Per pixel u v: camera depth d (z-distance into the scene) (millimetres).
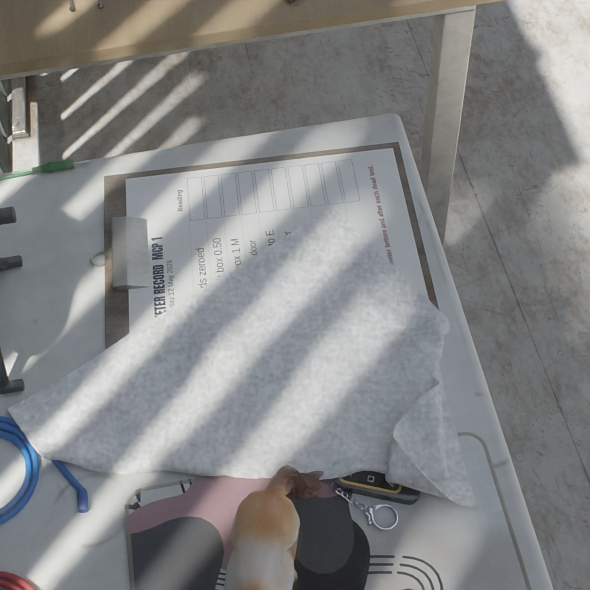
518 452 1681
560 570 1563
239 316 965
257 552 707
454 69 1295
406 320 960
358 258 1002
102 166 1099
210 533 847
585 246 1921
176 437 898
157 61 2277
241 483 872
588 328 1815
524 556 826
